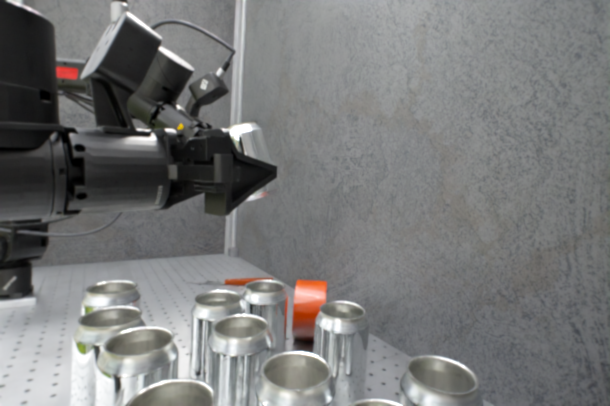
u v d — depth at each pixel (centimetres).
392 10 59.1
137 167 22.3
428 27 52.7
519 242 40.9
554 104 38.2
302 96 83.4
